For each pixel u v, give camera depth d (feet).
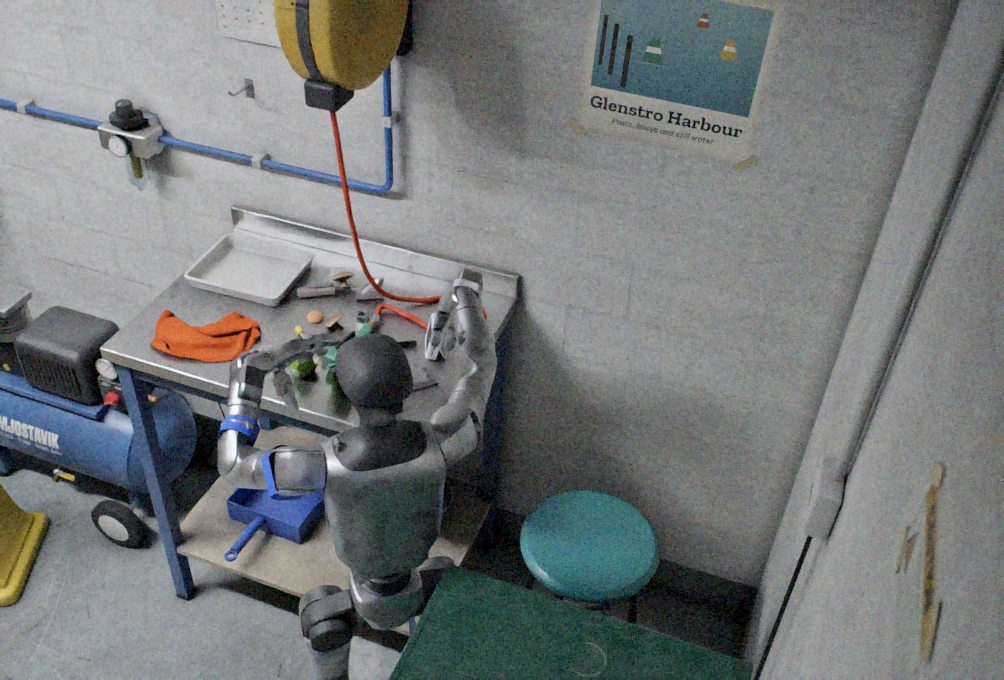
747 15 5.816
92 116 8.241
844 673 3.383
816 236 6.484
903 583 2.819
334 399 6.664
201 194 8.308
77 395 8.684
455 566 5.601
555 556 6.838
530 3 6.264
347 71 5.824
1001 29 3.288
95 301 9.694
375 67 6.072
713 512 8.298
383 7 5.965
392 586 5.929
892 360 4.239
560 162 6.860
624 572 6.748
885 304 5.007
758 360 7.227
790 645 5.132
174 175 8.293
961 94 4.327
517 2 6.292
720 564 8.638
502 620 5.327
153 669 8.307
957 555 2.335
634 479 8.410
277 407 6.660
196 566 9.161
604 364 7.784
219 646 8.502
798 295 6.790
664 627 8.802
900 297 3.987
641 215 6.872
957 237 3.475
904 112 5.818
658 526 8.642
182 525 8.616
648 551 6.898
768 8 5.750
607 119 6.535
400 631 7.877
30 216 9.297
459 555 8.457
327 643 6.110
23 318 8.871
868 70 5.753
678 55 6.107
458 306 6.110
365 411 5.192
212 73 7.516
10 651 8.396
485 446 8.566
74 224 9.132
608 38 6.207
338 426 6.541
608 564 6.798
